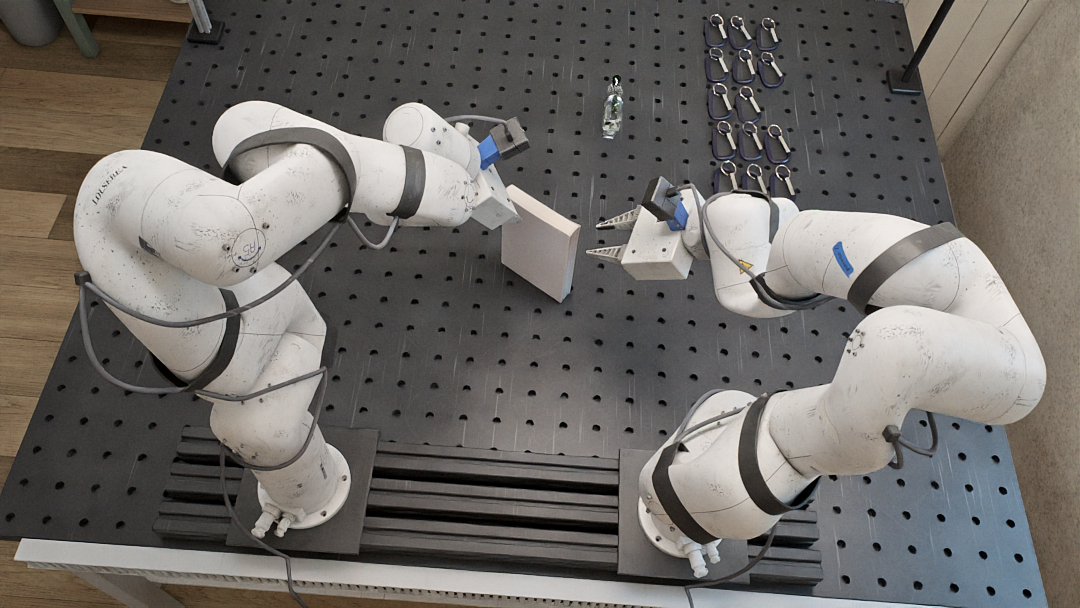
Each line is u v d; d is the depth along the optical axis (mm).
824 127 1668
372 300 1419
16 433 2014
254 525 1171
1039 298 1928
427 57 1720
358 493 1200
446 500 1207
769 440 823
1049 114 1951
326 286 1429
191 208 693
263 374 944
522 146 1152
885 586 1211
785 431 811
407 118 1046
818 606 1196
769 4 1850
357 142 916
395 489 1212
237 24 1745
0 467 1971
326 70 1689
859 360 695
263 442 932
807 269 845
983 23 2046
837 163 1621
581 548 1187
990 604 1205
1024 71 2071
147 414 1297
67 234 2312
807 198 1573
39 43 2657
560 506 1216
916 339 677
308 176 750
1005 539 1255
